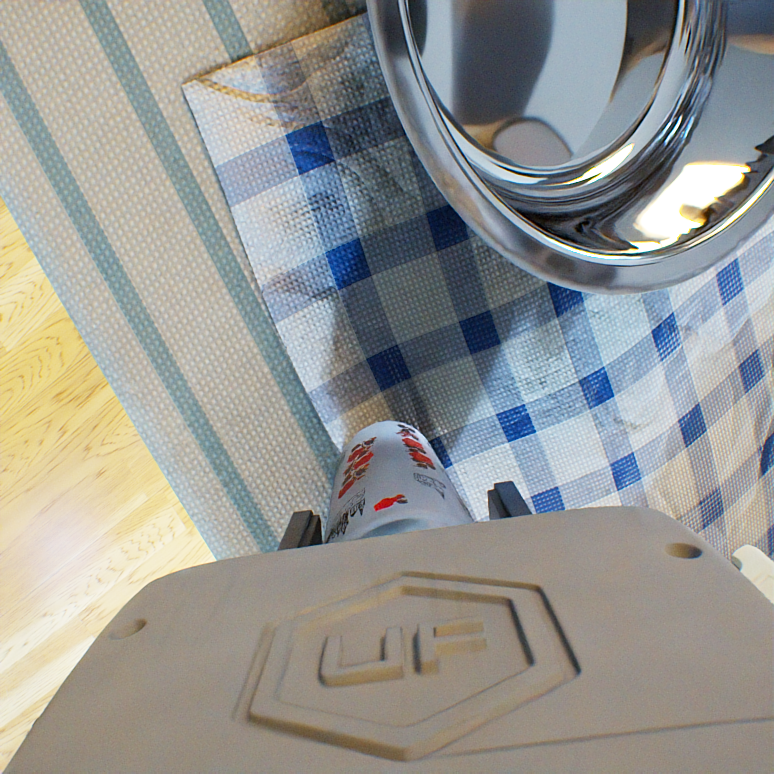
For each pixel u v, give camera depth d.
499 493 0.181
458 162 0.146
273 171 0.194
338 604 0.095
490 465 0.230
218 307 0.201
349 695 0.075
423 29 0.191
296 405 0.212
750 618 0.078
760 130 0.170
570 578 0.093
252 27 0.185
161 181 0.189
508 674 0.074
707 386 0.243
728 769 0.054
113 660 0.092
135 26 0.178
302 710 0.071
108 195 0.187
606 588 0.089
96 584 1.130
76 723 0.078
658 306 0.231
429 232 0.208
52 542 1.098
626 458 0.242
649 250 0.161
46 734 0.077
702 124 0.194
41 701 1.157
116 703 0.080
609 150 0.208
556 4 0.196
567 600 0.087
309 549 0.119
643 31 0.202
